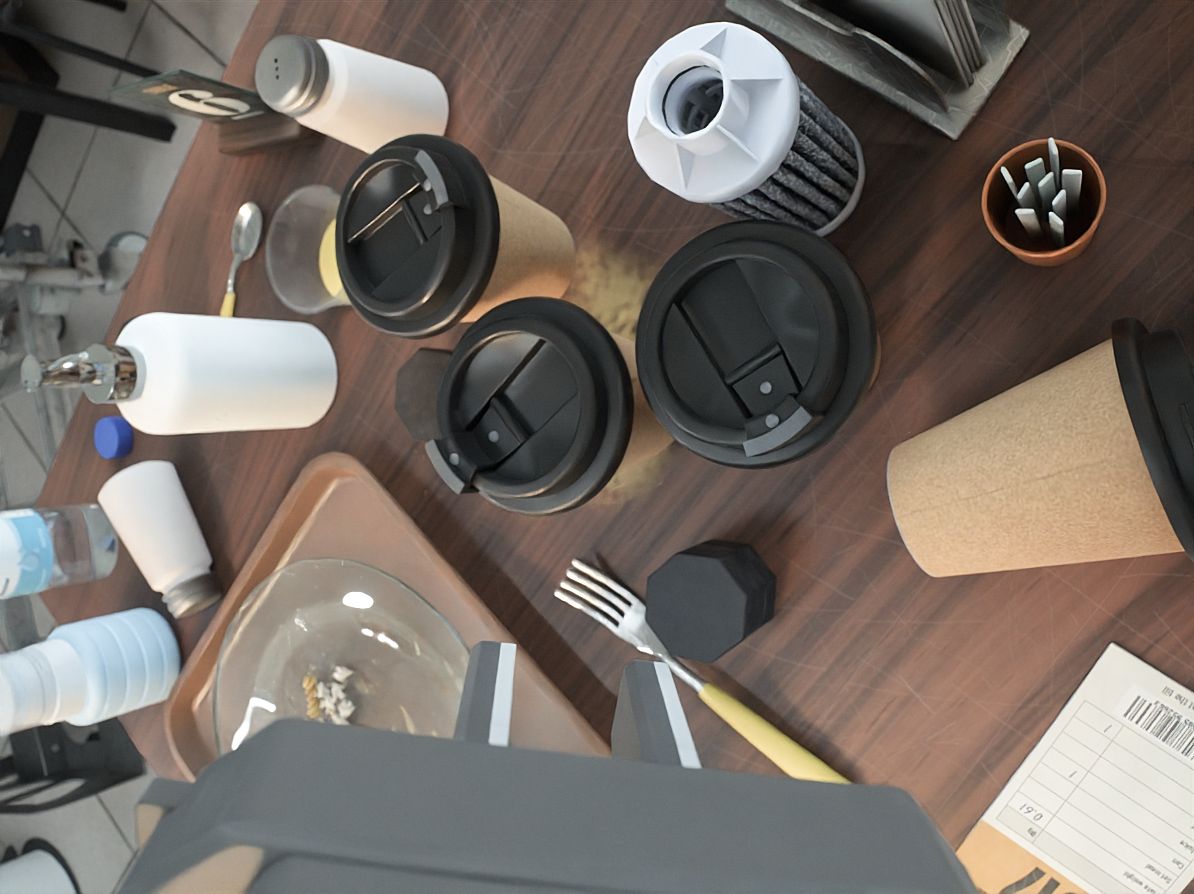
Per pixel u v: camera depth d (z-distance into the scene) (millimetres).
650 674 184
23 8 2046
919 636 419
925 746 421
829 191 389
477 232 400
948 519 350
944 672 415
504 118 514
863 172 413
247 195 621
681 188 333
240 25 1674
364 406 579
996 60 382
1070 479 313
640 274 479
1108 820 380
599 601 498
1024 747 398
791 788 127
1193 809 363
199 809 114
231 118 583
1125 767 376
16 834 2297
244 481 640
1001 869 404
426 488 558
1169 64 352
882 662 429
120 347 479
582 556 507
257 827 104
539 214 464
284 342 553
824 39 395
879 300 419
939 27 322
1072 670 387
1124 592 375
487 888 104
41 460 2094
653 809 118
